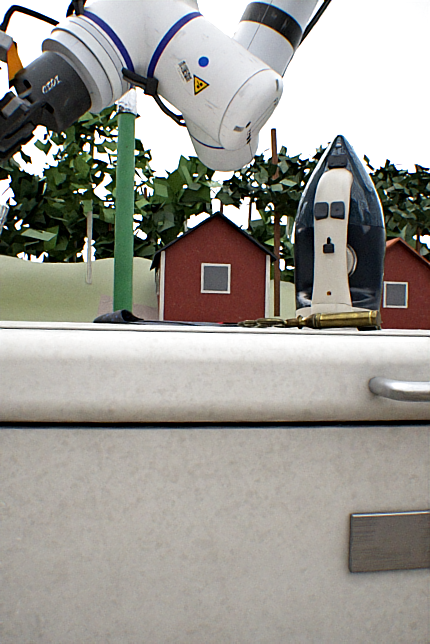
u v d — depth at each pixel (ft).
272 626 1.182
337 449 1.194
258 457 1.169
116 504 1.128
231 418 1.137
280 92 1.965
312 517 1.189
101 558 1.125
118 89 1.933
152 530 1.140
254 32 2.290
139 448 1.132
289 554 1.184
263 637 1.180
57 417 1.085
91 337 1.105
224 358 1.121
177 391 1.103
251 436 1.165
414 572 1.228
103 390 1.082
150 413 1.104
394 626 1.225
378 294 2.264
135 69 1.937
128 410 1.096
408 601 1.228
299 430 1.180
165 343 1.116
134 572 1.136
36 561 1.106
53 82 1.795
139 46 1.896
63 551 1.114
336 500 1.196
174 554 1.147
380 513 1.201
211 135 2.001
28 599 1.106
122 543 1.131
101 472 1.122
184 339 1.131
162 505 1.141
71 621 1.119
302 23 2.357
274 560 1.179
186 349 1.115
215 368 1.114
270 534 1.177
